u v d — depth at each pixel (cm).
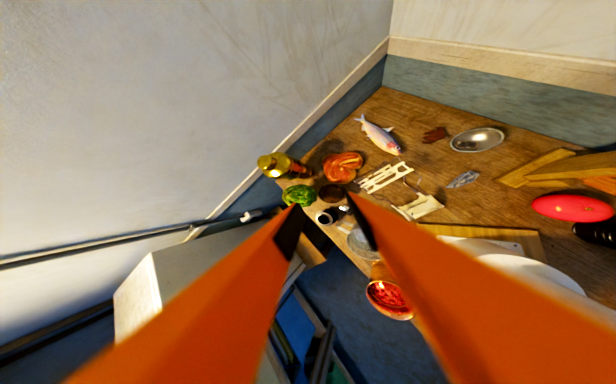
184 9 12.4
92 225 26.0
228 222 64.7
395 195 34.3
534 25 15.9
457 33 20.4
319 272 129.2
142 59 13.4
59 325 52.8
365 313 108.0
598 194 21.5
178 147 22.5
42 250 24.7
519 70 19.4
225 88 19.2
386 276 26.3
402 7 21.7
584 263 21.4
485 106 26.8
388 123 36.9
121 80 13.8
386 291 28.2
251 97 22.2
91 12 10.4
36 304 37.0
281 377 76.7
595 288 20.8
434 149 31.7
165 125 19.0
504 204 25.9
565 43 15.7
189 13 12.7
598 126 19.7
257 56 18.1
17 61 10.4
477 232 26.1
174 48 13.9
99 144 16.9
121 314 44.0
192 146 23.7
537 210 22.8
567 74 17.2
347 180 37.1
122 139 17.7
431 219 30.5
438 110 32.1
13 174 15.1
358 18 21.0
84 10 10.2
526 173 24.0
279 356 97.8
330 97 31.3
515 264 19.1
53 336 63.8
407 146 34.2
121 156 19.2
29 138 13.7
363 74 30.9
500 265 19.5
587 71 16.1
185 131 21.0
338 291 119.3
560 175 19.6
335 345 115.6
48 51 10.7
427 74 28.4
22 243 21.8
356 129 40.8
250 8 14.4
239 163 34.0
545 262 22.3
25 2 9.1
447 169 30.2
